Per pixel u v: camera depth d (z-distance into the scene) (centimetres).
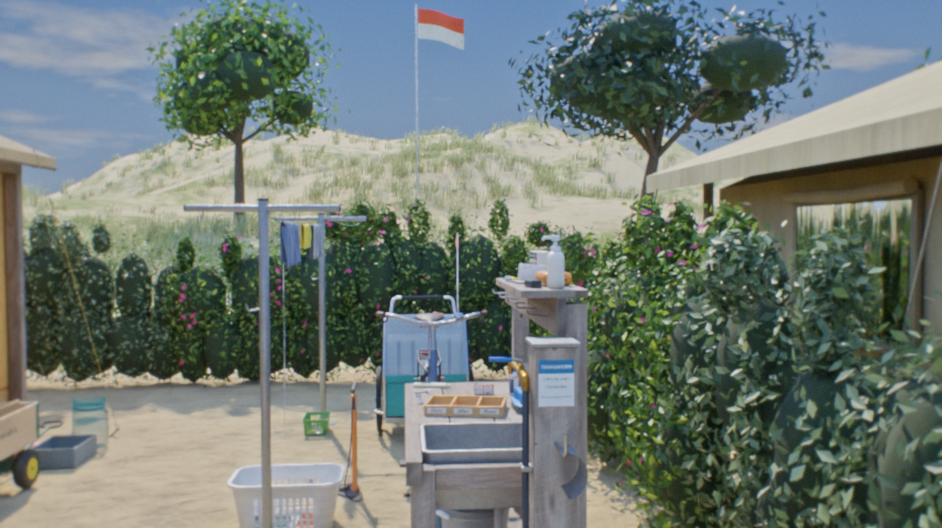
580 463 225.4
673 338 378.5
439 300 845.1
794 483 271.4
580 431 252.3
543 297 247.7
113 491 490.1
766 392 308.1
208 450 583.0
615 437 511.6
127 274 818.6
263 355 389.7
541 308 277.0
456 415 307.0
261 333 389.5
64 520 440.4
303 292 794.0
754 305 306.5
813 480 264.6
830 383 268.7
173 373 840.0
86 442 557.4
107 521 438.7
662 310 414.8
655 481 384.1
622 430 501.3
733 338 329.5
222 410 714.4
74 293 814.1
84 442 554.0
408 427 289.8
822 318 266.7
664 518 404.1
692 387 348.0
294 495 414.7
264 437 391.2
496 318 839.9
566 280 260.9
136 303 821.5
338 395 780.2
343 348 837.8
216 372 813.1
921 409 211.0
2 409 504.6
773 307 329.0
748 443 327.9
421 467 246.5
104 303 821.5
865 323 308.0
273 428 648.5
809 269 271.9
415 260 843.3
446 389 360.5
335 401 752.5
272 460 556.7
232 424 662.9
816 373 273.6
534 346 225.9
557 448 223.4
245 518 415.4
